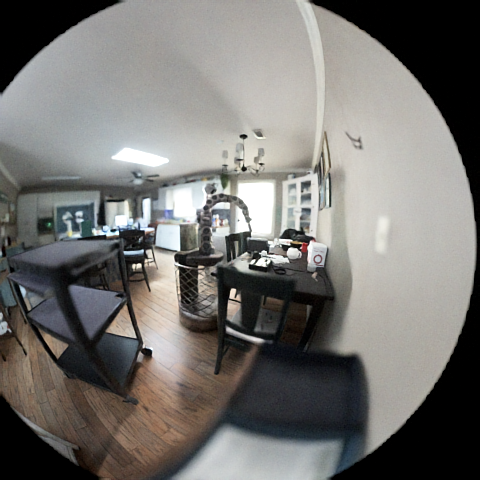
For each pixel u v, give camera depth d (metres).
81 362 0.595
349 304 0.501
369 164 0.344
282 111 1.141
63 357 0.541
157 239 5.048
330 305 0.807
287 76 0.603
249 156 2.732
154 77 0.668
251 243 1.781
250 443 0.105
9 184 0.901
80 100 0.582
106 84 0.553
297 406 0.178
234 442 0.112
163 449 0.238
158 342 1.240
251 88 0.864
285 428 0.117
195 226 1.587
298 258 1.570
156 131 1.687
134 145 2.017
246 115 1.348
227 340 0.883
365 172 0.398
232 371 0.959
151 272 3.028
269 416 0.170
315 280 0.977
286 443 0.084
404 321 0.116
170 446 0.273
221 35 0.280
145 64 0.485
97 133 1.321
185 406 0.616
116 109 0.977
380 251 0.307
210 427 0.149
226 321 0.836
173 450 0.084
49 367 0.438
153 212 5.937
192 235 1.553
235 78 0.751
